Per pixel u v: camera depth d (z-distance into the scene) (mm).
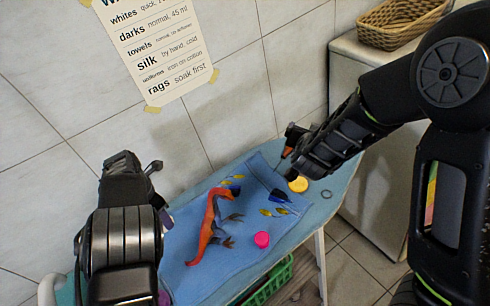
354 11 1056
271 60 957
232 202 934
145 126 824
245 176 993
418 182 298
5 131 652
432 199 1165
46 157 722
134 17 671
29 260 844
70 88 674
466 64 227
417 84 270
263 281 1064
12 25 575
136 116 795
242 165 1033
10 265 823
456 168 270
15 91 625
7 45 585
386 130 364
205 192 984
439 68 244
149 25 696
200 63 818
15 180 713
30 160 707
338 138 441
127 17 663
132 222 373
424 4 968
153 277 361
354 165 943
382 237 1465
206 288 766
